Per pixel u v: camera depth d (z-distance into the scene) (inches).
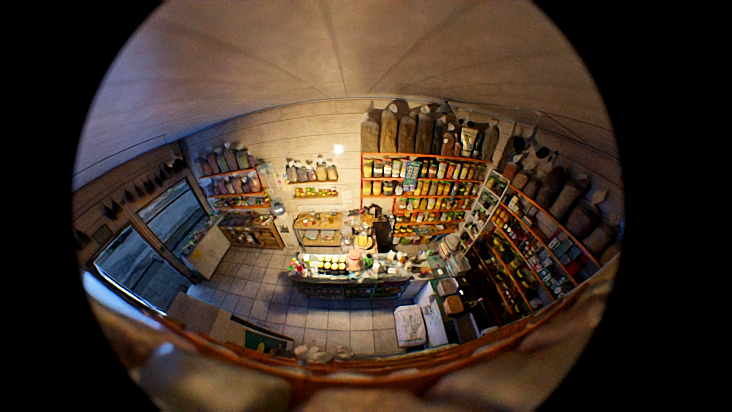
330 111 80.21
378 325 81.28
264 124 83.11
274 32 7.44
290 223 124.22
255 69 14.71
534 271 42.35
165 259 69.94
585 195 21.74
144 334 4.30
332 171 98.04
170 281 90.50
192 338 10.80
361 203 121.22
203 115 34.39
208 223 117.12
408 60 15.62
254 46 8.77
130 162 42.56
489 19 3.49
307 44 10.92
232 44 7.12
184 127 40.47
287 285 106.83
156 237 65.71
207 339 17.40
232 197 114.18
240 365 10.06
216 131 81.98
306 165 102.41
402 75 24.38
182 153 84.84
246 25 5.41
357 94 61.37
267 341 47.58
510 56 6.29
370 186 99.76
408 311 74.07
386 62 17.53
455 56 10.97
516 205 58.89
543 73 5.49
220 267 115.10
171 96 10.78
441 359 16.17
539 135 42.29
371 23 7.56
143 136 19.80
